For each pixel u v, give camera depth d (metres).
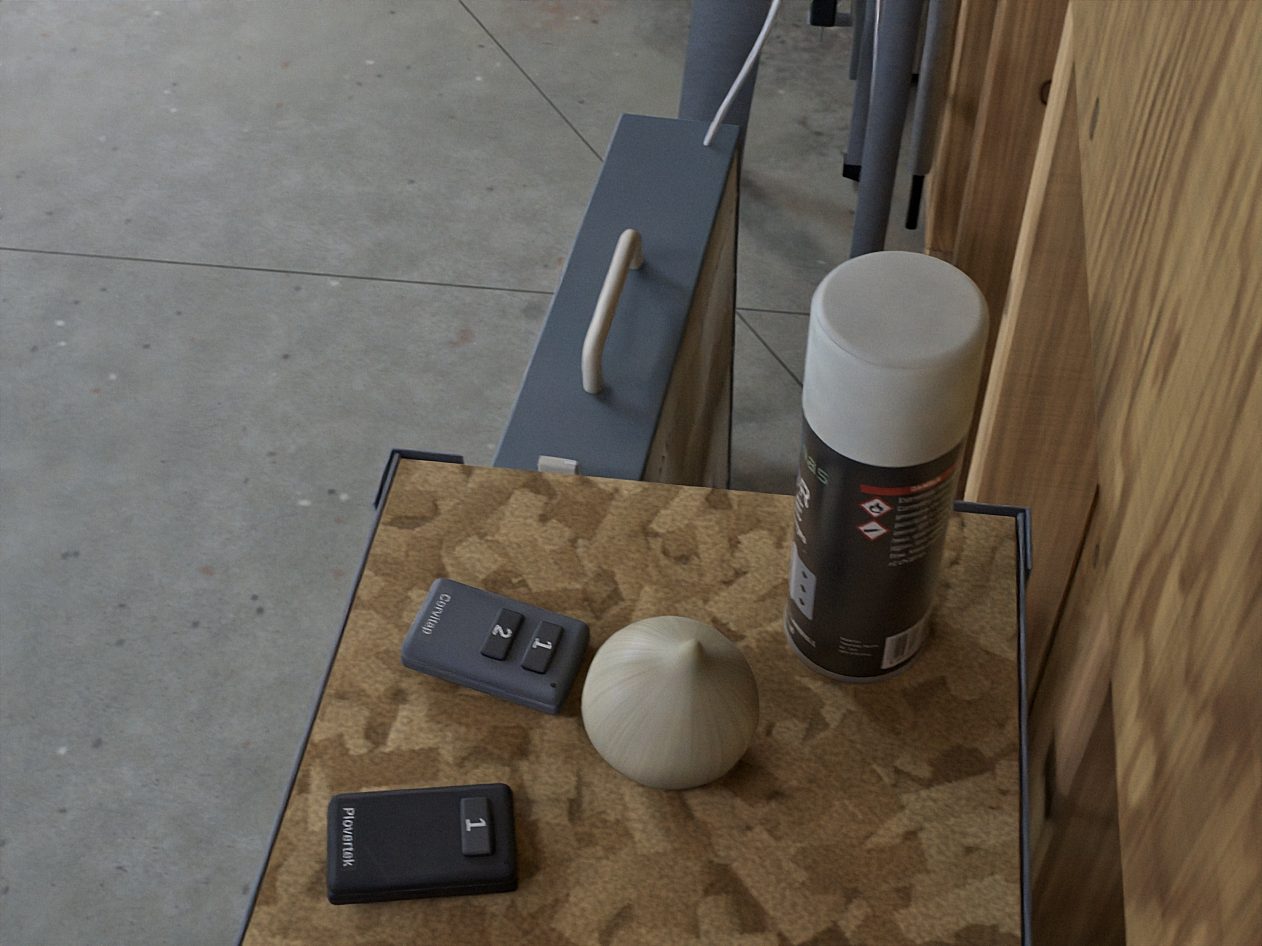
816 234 2.095
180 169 2.230
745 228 2.107
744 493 0.762
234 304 2.041
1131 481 0.507
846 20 2.212
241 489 1.832
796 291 2.023
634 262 1.238
